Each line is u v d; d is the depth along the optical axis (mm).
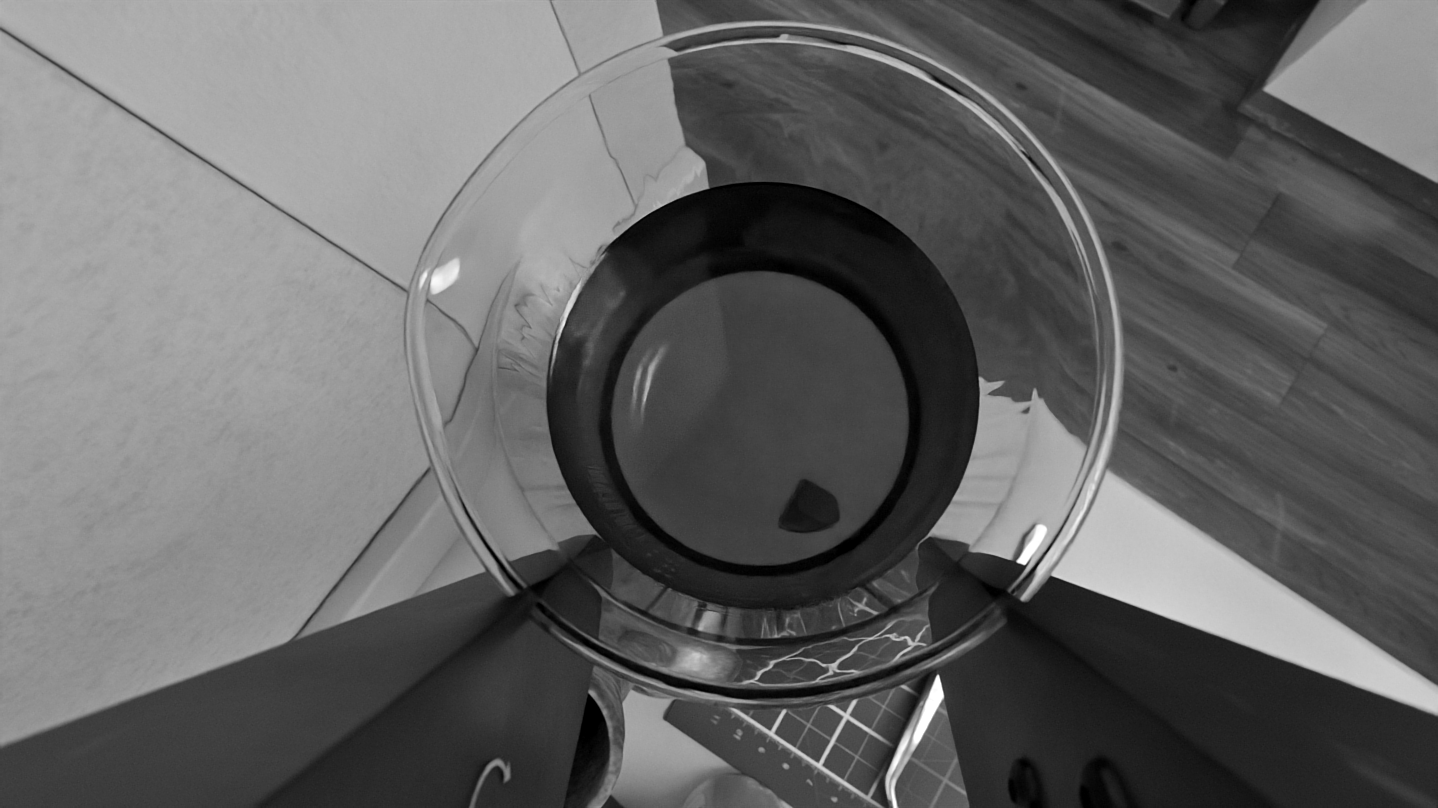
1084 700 56
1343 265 1204
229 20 129
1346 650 313
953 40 1338
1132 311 1212
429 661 57
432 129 188
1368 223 1216
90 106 118
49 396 143
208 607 233
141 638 213
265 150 151
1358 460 1140
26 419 142
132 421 163
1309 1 1298
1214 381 1180
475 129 203
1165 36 1311
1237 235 1227
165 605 214
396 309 222
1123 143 1274
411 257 213
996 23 1339
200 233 149
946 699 99
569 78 226
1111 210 1251
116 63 118
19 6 103
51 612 177
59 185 122
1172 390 1181
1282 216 1228
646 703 327
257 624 266
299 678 54
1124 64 1305
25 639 176
